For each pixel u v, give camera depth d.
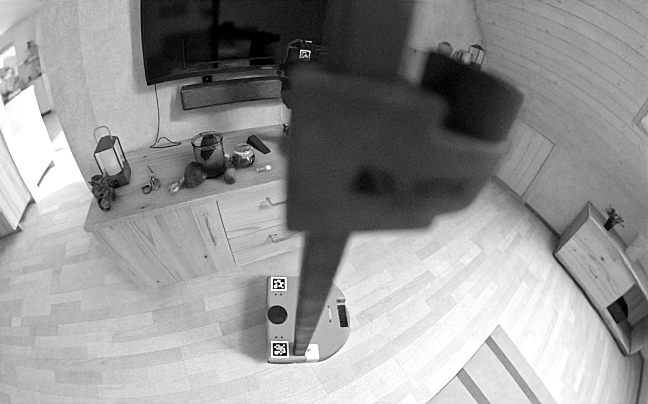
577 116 0.995
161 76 0.609
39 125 0.855
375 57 0.093
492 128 0.114
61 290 0.543
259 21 0.668
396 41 0.088
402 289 1.036
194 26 0.563
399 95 0.090
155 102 0.706
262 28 0.692
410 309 0.952
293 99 0.087
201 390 0.534
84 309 0.556
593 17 0.352
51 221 0.784
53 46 0.276
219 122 0.923
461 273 1.136
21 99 0.531
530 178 1.715
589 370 0.445
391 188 0.125
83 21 0.320
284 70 0.600
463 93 0.112
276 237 0.934
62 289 0.550
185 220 0.641
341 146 0.104
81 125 0.537
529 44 0.967
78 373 0.313
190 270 0.794
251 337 0.761
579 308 0.863
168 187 0.584
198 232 0.700
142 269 0.652
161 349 0.604
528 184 1.745
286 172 0.111
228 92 0.775
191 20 0.543
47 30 0.216
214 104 0.777
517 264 1.210
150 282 0.712
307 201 0.124
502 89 0.098
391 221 0.145
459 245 1.305
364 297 0.984
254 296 0.907
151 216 0.560
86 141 0.586
